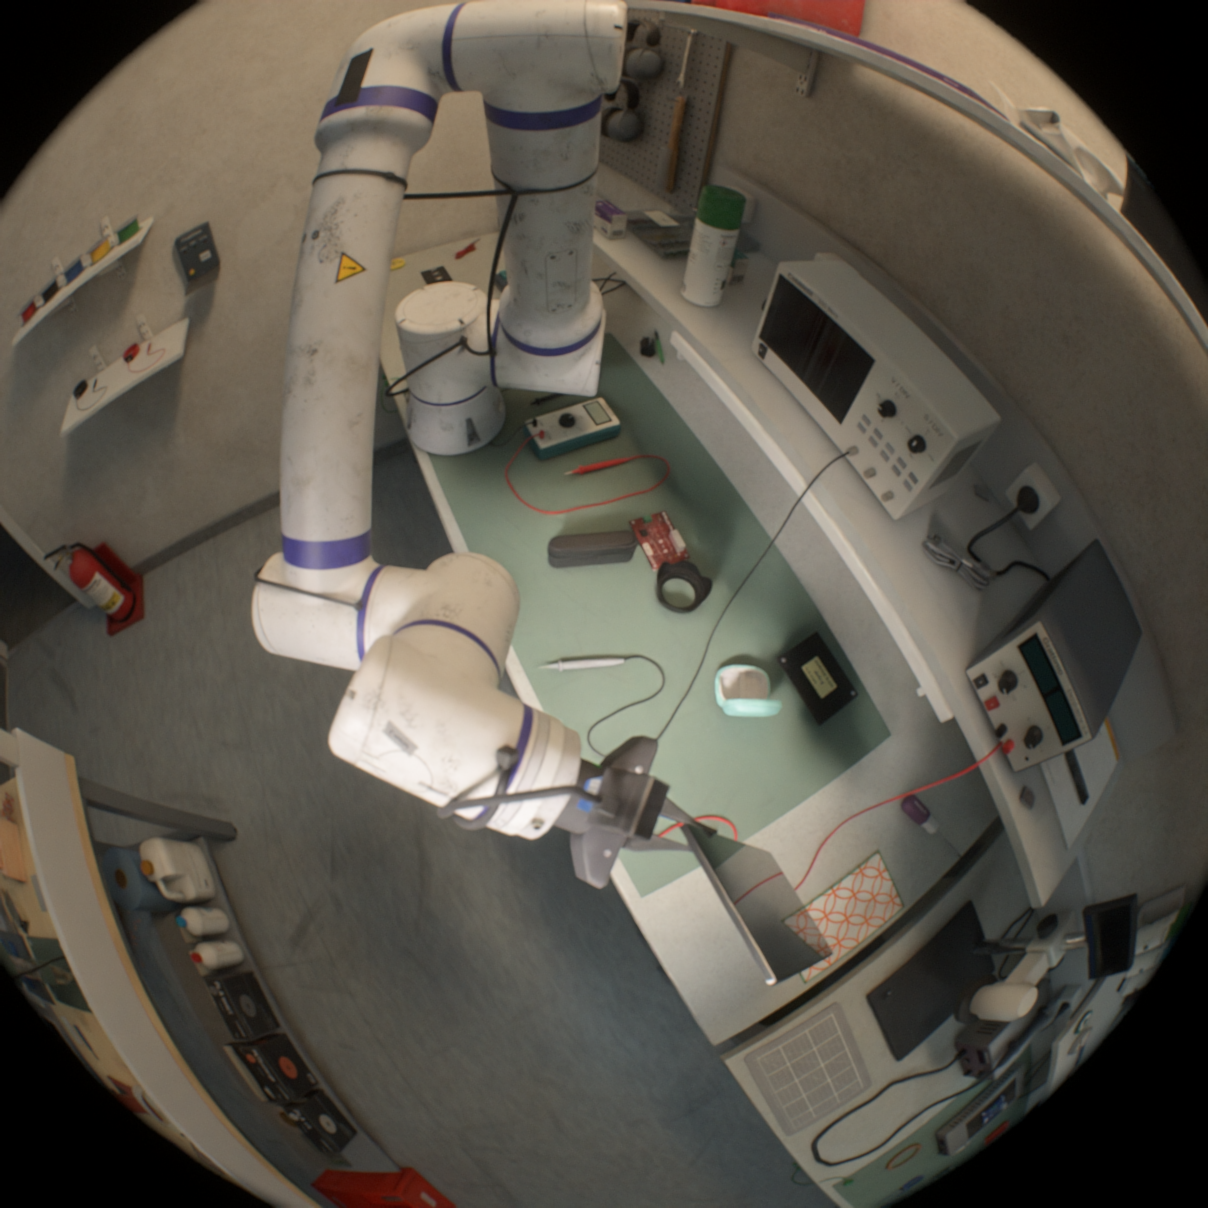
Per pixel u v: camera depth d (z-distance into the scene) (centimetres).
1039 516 53.4
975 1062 42.2
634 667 86.4
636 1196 82.0
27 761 52.1
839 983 63.4
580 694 83.9
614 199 127.3
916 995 57.7
